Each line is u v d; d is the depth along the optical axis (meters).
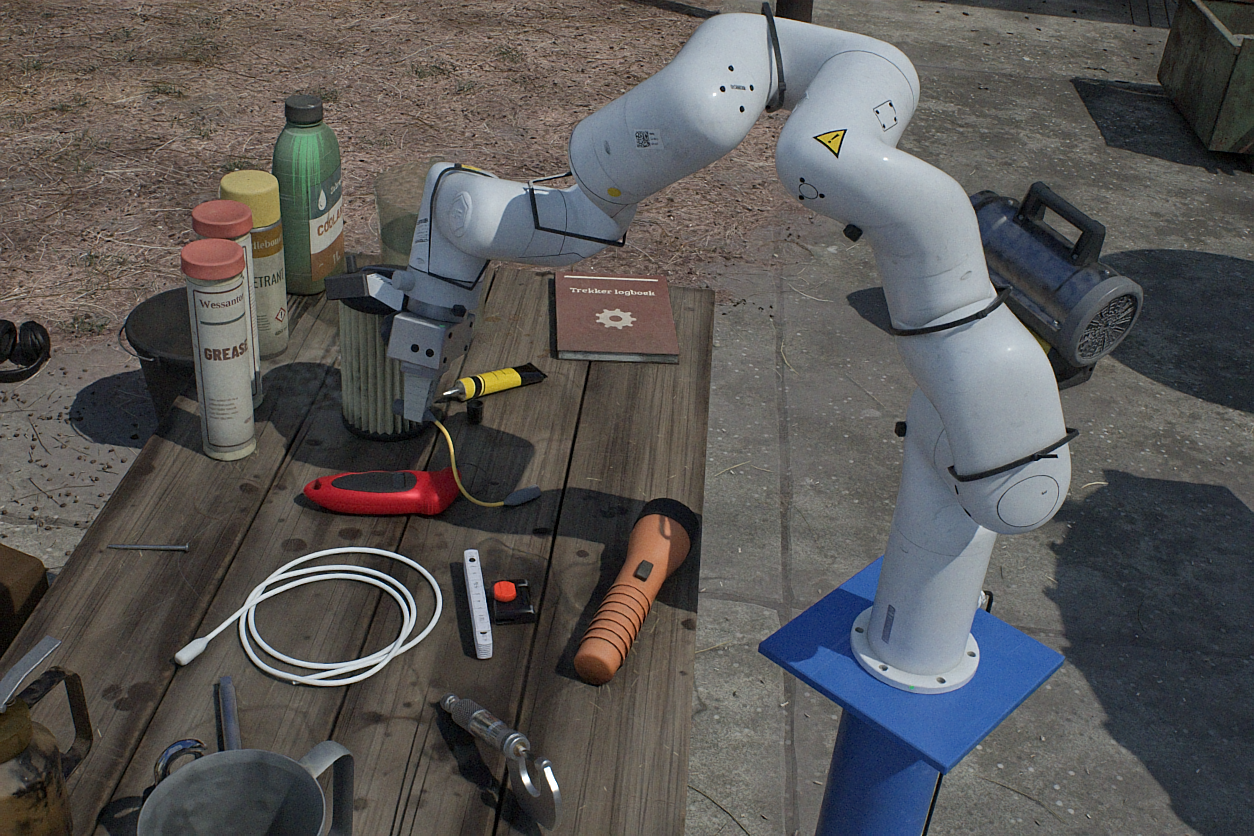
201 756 1.006
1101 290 3.243
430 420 1.407
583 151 1.168
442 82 4.951
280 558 1.347
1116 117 5.211
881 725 1.294
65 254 3.648
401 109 4.701
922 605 1.295
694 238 4.037
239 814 0.966
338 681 1.204
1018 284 3.377
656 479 1.507
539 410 1.604
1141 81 5.599
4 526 2.700
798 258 3.980
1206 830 2.290
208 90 4.707
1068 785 2.350
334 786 0.999
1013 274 3.386
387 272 1.502
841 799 1.455
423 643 1.261
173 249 3.715
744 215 4.196
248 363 1.438
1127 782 2.366
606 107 1.164
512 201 1.269
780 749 2.368
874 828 1.445
